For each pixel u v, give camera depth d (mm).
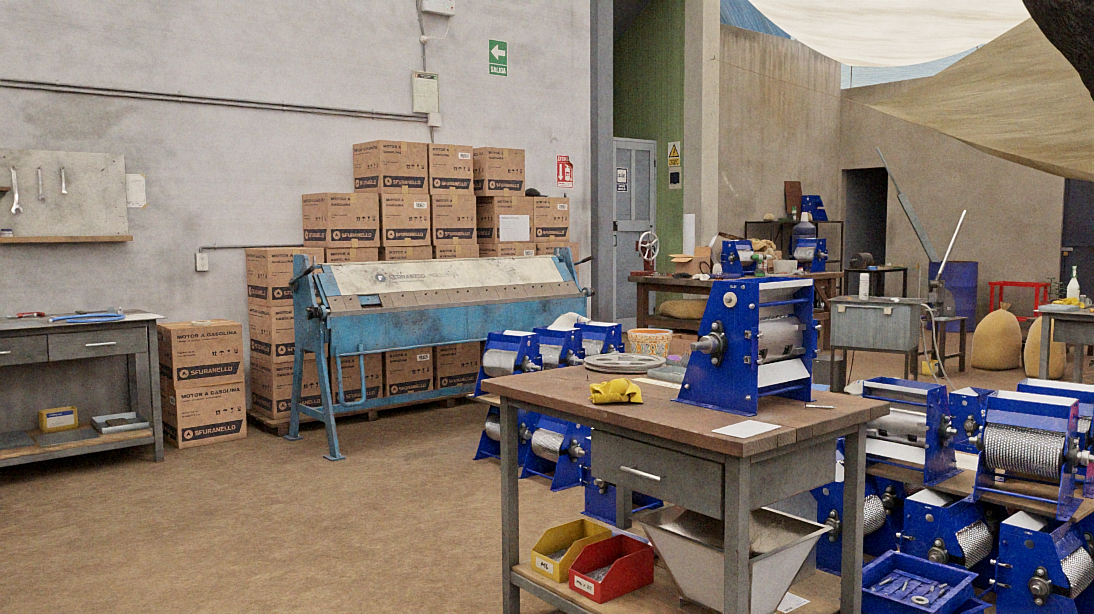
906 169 11780
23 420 5014
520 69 7190
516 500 2866
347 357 5843
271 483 4466
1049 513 2838
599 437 2458
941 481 3171
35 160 4933
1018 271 10723
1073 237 10260
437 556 3459
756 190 11349
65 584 3213
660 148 10711
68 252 5103
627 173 10472
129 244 5318
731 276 8047
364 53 6255
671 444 2238
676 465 2226
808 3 10310
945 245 11427
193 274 5581
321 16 6021
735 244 8338
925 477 3144
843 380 6734
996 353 7646
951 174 11298
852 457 2435
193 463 4858
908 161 11749
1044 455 2831
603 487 3842
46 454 4522
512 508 2857
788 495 2304
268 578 3254
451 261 5762
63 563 3416
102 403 5284
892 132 11902
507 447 2827
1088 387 3183
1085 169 7782
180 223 5506
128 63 5240
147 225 5378
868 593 2583
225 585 3193
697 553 2351
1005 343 7661
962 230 11236
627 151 10445
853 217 12866
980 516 3084
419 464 4803
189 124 5498
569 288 6220
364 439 5379
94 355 4635
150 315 4926
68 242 5099
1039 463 2846
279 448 5175
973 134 8260
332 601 3049
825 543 3300
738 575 2091
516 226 6707
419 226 6127
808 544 2382
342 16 6123
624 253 10539
